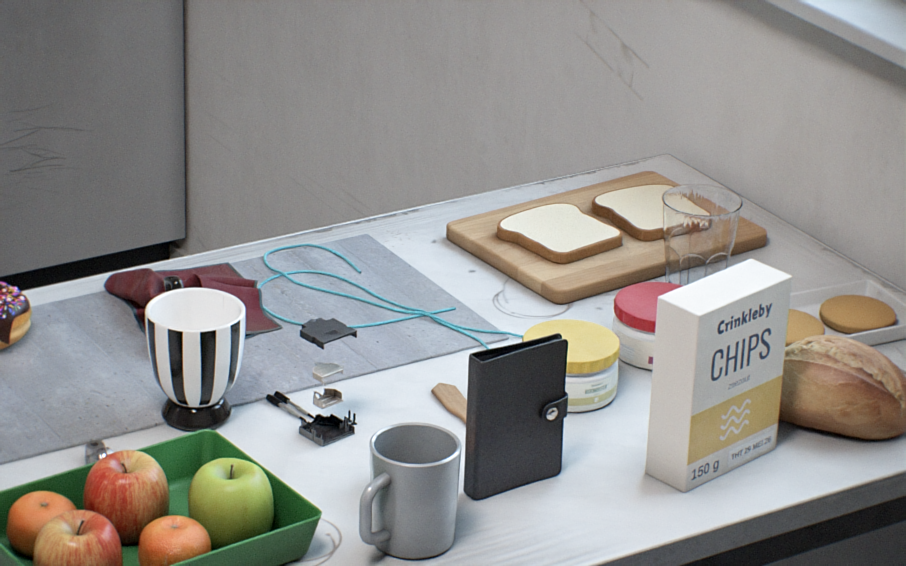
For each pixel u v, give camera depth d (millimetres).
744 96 3017
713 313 2320
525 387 2340
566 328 2556
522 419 2353
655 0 3132
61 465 2392
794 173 2965
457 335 2655
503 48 3453
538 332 2546
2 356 2580
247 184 4213
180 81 4317
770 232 2925
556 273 2764
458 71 3566
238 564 2204
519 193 3003
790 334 2651
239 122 4193
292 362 2589
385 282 2765
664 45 3135
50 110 4208
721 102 3058
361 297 2730
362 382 2562
